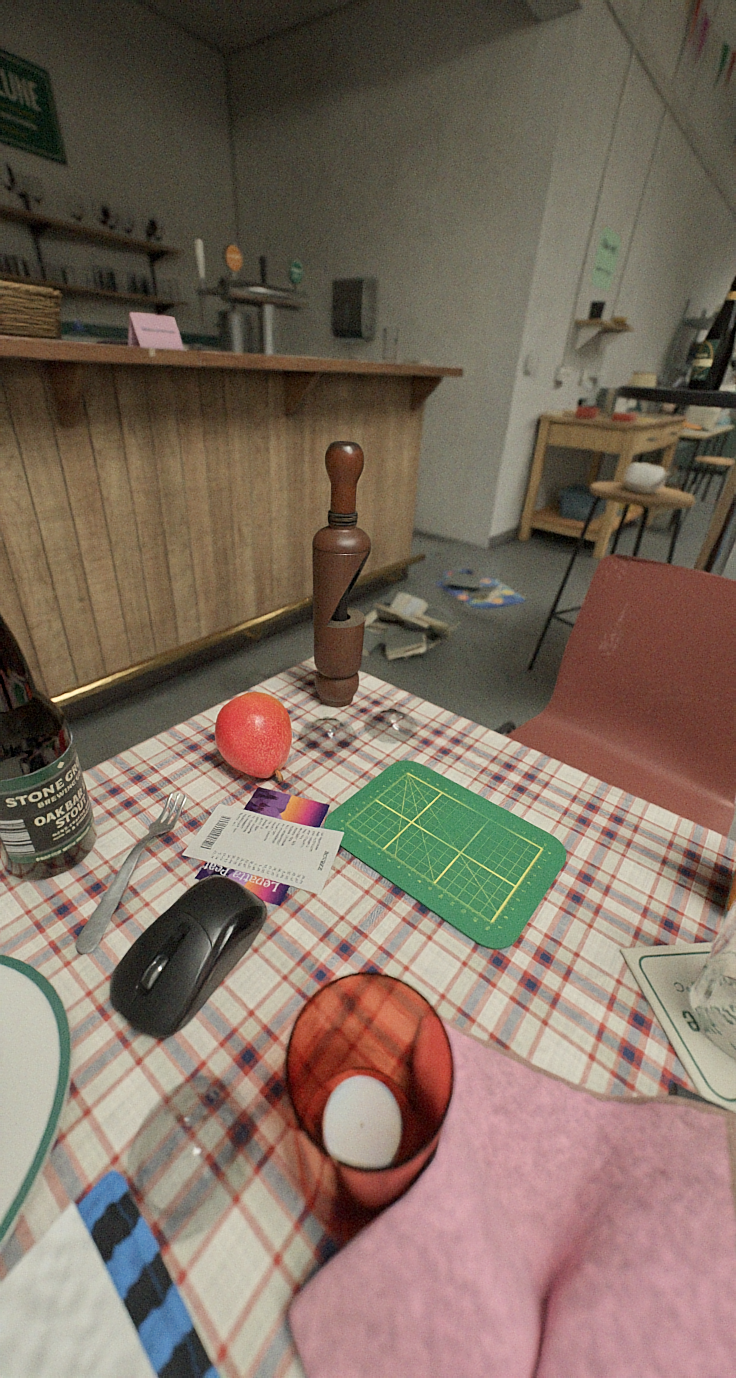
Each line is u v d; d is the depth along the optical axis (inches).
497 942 14.64
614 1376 7.45
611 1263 8.55
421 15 114.12
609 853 17.75
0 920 14.53
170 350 55.21
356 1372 8.19
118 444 61.60
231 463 74.64
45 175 123.45
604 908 15.88
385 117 124.63
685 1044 12.69
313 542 20.99
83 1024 12.43
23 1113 10.54
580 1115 11.22
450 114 116.33
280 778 19.57
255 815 18.35
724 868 17.44
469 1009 13.17
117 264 139.75
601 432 133.97
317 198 141.68
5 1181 9.68
